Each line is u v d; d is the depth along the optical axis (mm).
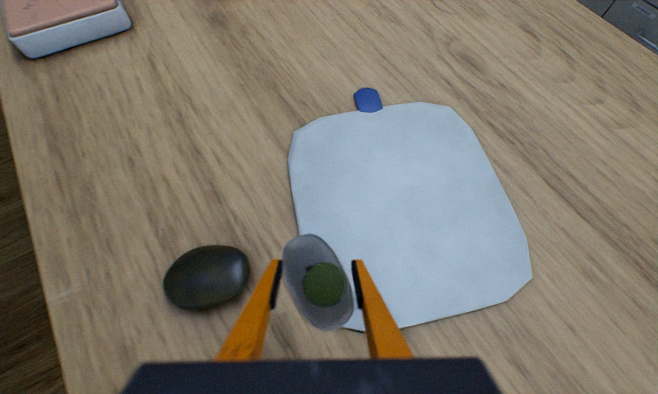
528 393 243
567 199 318
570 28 435
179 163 327
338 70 390
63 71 380
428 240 291
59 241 288
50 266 278
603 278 284
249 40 411
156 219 299
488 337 260
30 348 1046
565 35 428
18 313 1092
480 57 406
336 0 451
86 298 267
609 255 293
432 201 309
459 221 300
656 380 249
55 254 283
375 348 107
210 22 424
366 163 327
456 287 273
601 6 1245
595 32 433
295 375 64
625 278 284
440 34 424
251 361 67
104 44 401
